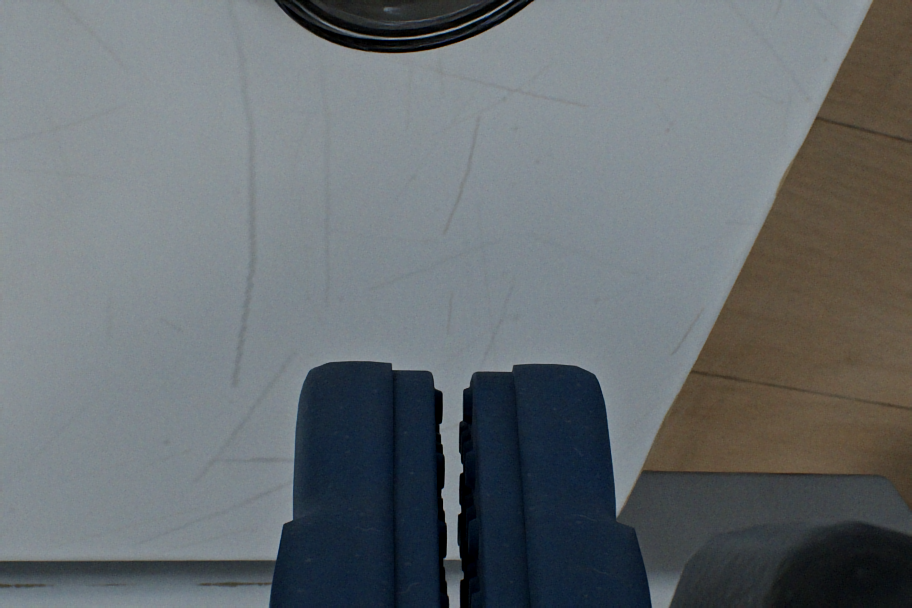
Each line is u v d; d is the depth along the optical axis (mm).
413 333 367
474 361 375
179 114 328
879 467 1806
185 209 338
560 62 346
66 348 346
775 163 372
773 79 362
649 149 361
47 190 328
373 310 361
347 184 346
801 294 1666
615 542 197
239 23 323
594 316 378
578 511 200
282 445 371
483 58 341
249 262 348
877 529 87
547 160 356
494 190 356
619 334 382
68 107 322
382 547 195
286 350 360
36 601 374
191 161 334
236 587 389
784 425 1741
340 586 191
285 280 352
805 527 90
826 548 87
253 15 323
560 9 340
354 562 193
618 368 387
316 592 191
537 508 200
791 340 1691
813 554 87
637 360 387
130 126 327
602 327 380
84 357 348
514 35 340
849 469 1795
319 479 203
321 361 364
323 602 190
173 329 350
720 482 452
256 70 328
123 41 318
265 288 352
